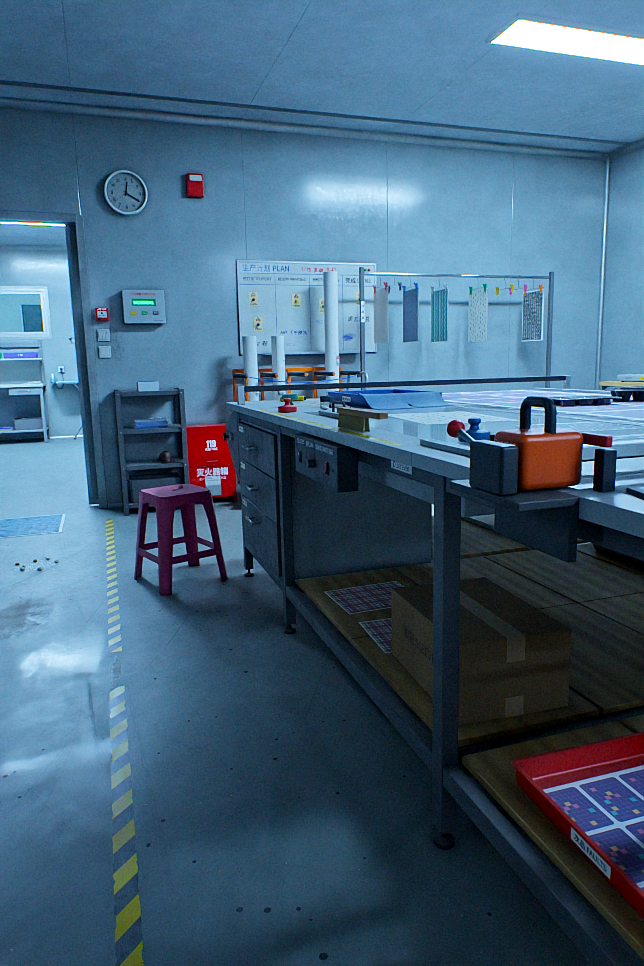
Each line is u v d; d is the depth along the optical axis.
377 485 2.740
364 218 5.442
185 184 4.968
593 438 0.922
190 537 3.577
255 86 4.400
